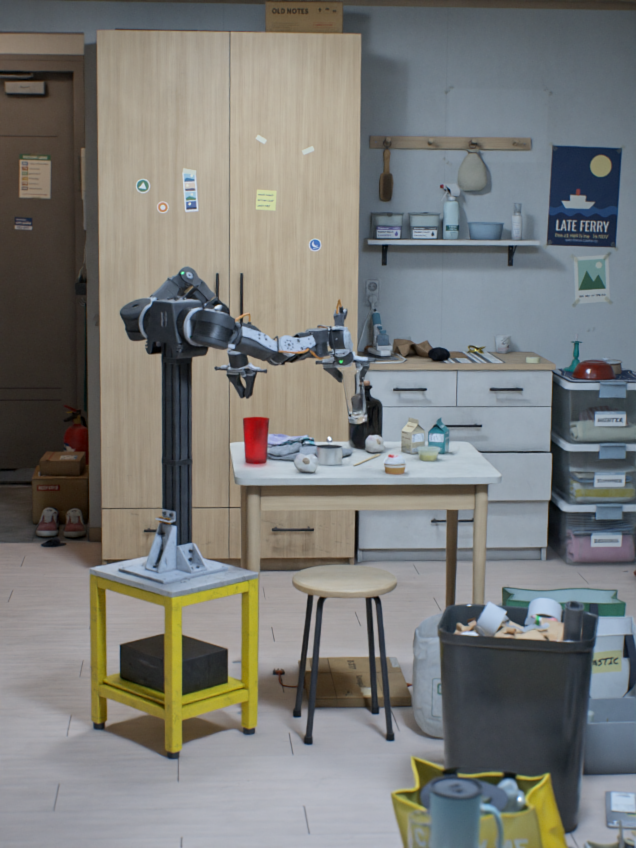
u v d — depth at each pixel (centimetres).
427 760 461.1
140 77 633.7
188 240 644.6
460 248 712.8
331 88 639.9
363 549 688.4
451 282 714.7
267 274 648.9
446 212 700.3
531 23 700.5
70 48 804.0
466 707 408.6
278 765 456.2
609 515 678.9
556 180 711.4
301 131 641.5
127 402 652.4
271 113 639.6
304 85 638.9
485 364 675.3
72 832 409.6
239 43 634.7
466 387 677.2
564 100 706.5
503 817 325.9
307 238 648.0
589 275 718.8
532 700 404.9
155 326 464.2
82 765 454.8
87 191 697.0
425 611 613.2
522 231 713.7
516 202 711.6
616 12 702.6
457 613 431.9
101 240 642.0
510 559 693.9
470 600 629.1
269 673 537.6
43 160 822.1
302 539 666.2
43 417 841.6
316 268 650.1
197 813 422.3
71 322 835.4
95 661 479.8
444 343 718.5
